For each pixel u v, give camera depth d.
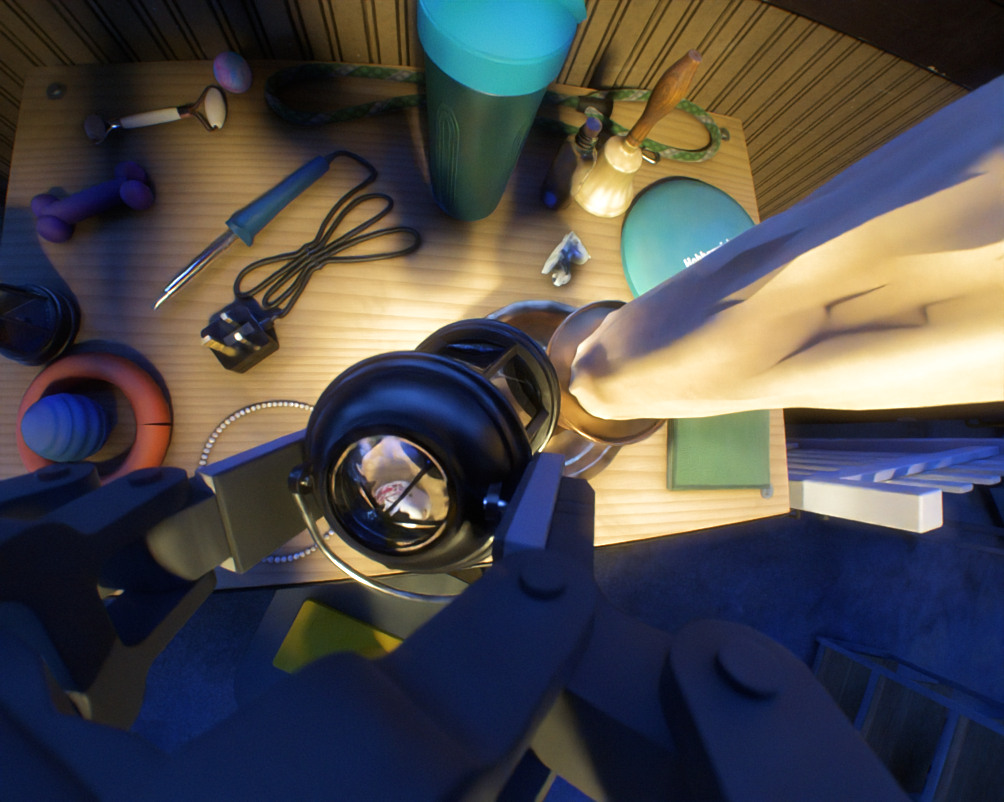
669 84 0.257
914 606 1.351
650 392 0.140
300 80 0.334
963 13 0.309
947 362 0.054
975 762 0.759
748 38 0.376
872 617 1.292
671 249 0.380
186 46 0.339
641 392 0.145
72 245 0.286
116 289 0.293
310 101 0.336
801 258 0.067
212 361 0.308
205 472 0.060
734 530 1.169
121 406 0.290
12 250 0.273
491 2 0.168
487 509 0.059
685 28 0.369
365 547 0.065
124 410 0.290
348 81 0.344
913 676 1.341
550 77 0.205
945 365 0.055
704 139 0.428
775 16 0.347
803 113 0.488
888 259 0.054
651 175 0.408
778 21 0.353
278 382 0.319
